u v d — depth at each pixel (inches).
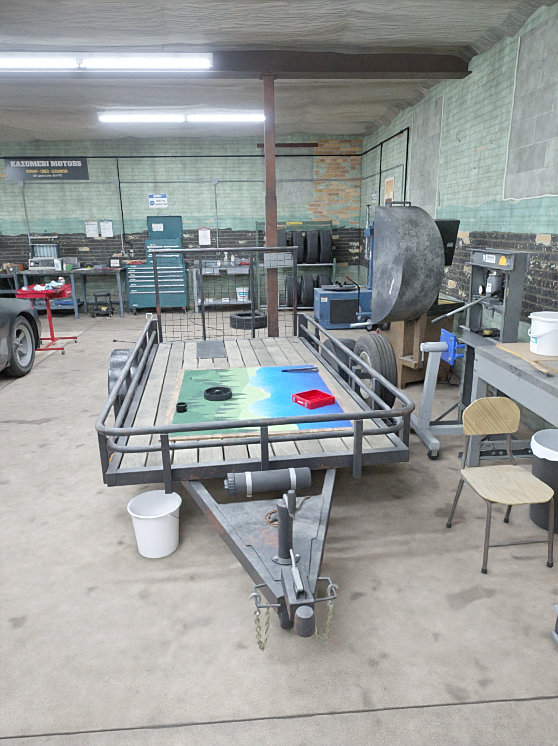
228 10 155.43
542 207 157.02
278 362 182.54
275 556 81.07
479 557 103.80
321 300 320.00
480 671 77.57
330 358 176.99
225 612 90.17
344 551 106.37
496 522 115.72
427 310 185.08
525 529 112.93
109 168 377.27
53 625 87.84
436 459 146.75
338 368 167.29
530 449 147.85
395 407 188.34
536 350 122.99
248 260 401.87
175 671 78.41
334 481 107.23
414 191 272.47
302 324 221.48
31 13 157.63
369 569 100.73
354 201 395.41
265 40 181.96
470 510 120.67
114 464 106.37
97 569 102.00
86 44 181.51
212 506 96.63
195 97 247.84
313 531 88.02
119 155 375.14
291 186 389.21
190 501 126.54
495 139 184.33
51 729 69.66
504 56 176.23
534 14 157.70
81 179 377.83
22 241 387.58
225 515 93.28
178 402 141.38
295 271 216.97
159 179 381.70
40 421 180.23
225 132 345.26
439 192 237.50
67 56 183.09
